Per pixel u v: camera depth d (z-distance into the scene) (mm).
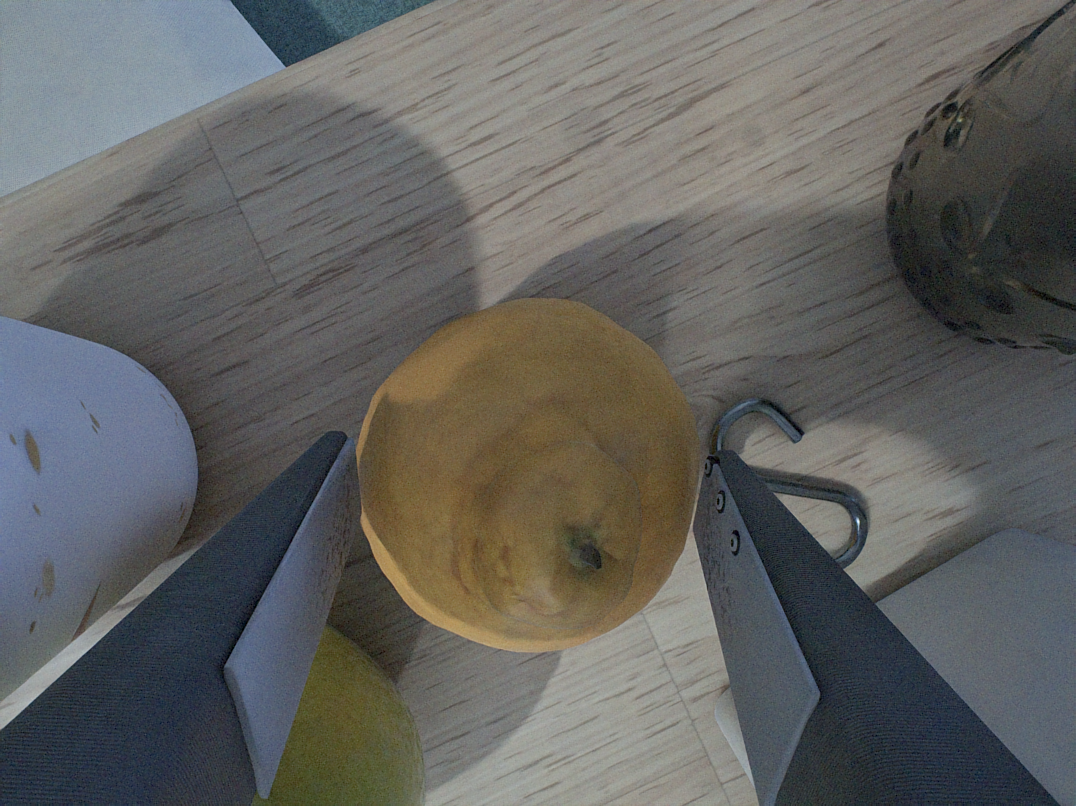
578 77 166
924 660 73
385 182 166
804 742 73
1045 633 133
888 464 174
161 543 144
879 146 170
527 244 168
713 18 167
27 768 56
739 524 96
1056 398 175
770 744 80
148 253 164
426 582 111
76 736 59
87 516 108
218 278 165
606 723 173
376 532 120
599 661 173
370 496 118
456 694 172
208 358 166
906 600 166
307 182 165
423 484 107
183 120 164
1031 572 152
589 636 115
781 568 87
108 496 115
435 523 106
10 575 89
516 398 105
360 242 166
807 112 169
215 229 165
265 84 164
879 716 66
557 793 174
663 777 175
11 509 90
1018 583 151
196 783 64
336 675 128
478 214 167
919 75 170
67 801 54
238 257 165
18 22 325
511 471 95
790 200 170
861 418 173
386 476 112
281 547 86
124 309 164
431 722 172
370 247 166
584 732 173
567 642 115
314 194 165
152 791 58
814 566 87
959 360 173
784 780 78
